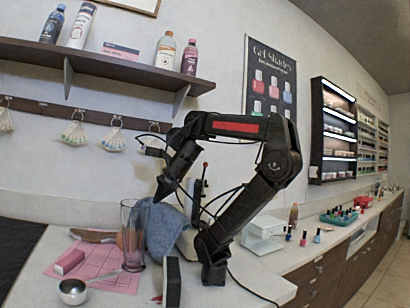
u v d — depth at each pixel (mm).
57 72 575
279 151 318
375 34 1357
